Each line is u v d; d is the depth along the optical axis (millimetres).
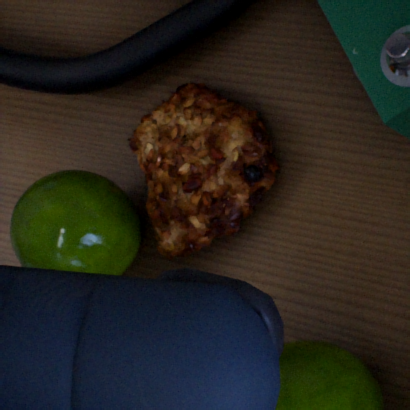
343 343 460
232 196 482
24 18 582
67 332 75
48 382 74
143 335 74
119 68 518
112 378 73
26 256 480
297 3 498
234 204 481
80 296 77
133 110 535
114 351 74
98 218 476
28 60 536
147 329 74
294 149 486
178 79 525
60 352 74
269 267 483
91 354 74
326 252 470
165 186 496
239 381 74
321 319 467
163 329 74
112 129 540
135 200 526
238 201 482
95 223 475
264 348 76
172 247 495
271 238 485
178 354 73
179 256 500
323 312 467
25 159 566
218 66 514
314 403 399
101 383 74
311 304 470
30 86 537
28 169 564
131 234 490
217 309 75
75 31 562
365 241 462
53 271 81
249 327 76
